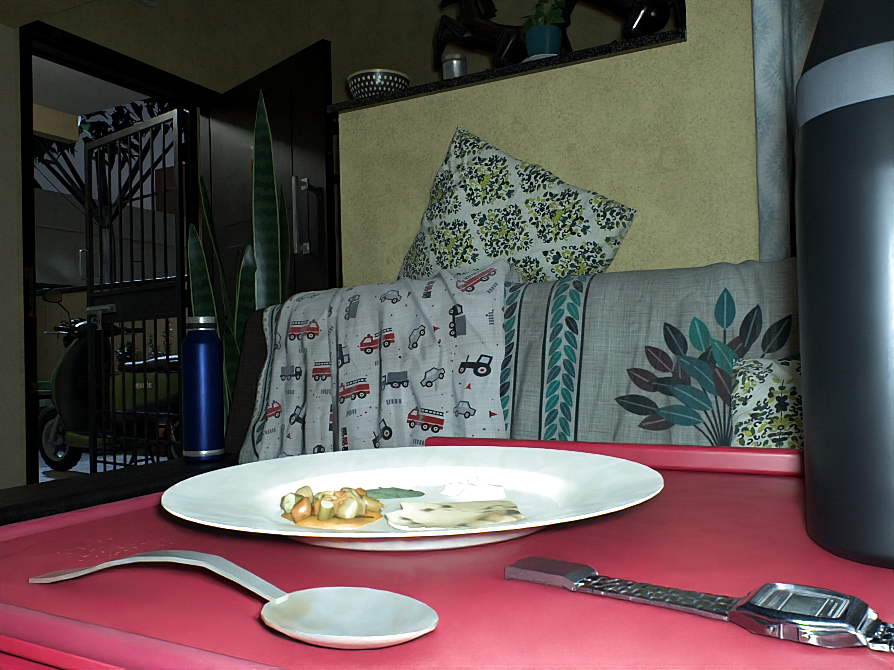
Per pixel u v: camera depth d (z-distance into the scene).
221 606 0.258
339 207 4.199
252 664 0.193
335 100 4.215
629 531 0.348
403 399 1.182
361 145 1.725
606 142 1.460
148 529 0.380
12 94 2.722
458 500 0.414
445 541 0.314
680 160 1.394
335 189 4.212
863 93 0.282
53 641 0.226
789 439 0.834
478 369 1.129
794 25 1.177
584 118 1.480
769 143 1.197
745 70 1.343
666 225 1.406
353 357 1.226
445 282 1.204
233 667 0.194
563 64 1.487
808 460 0.309
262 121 1.664
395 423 1.167
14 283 2.705
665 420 0.998
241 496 0.387
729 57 1.356
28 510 0.971
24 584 0.291
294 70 3.071
